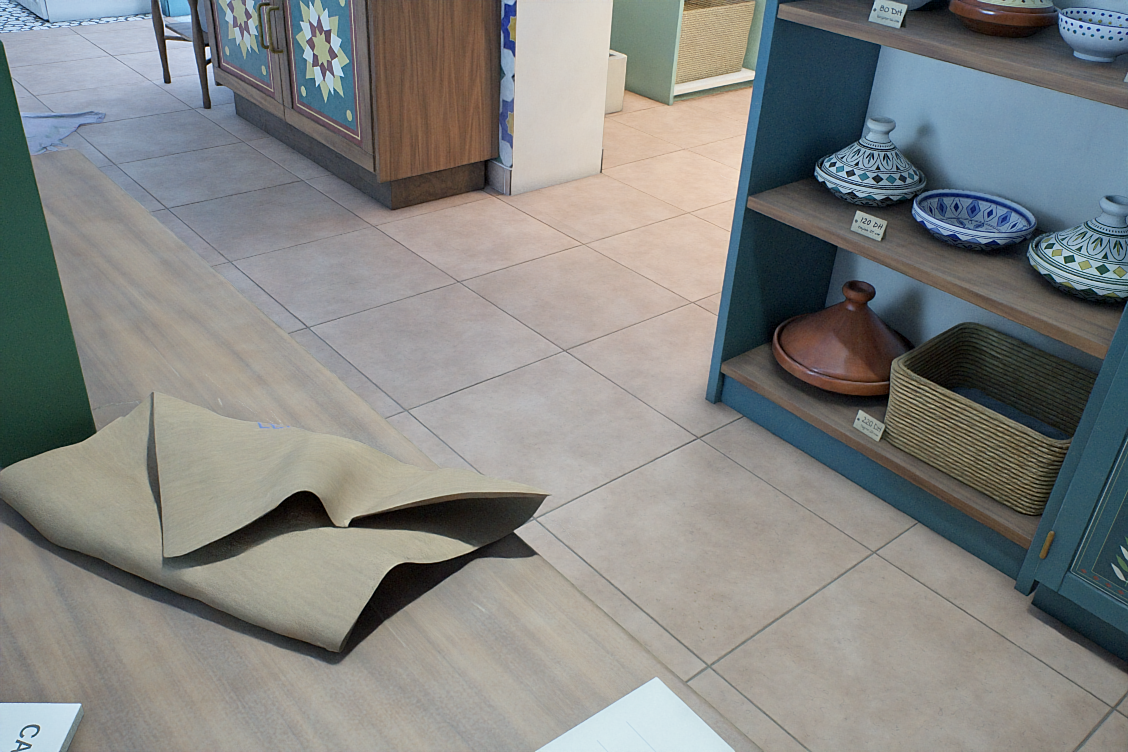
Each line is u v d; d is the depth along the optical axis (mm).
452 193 2883
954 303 1886
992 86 1702
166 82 3672
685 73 3860
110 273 715
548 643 437
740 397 1972
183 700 401
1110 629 1474
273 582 433
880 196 1714
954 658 1460
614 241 2677
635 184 3051
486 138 2838
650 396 2024
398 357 2101
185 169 2952
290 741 387
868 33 1495
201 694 404
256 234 2589
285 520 463
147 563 444
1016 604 1564
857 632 1494
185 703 399
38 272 485
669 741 381
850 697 1387
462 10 2601
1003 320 1820
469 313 2284
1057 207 1680
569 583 471
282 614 425
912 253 1596
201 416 516
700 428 1935
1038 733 1352
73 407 527
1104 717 1384
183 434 505
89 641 424
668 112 3714
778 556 1630
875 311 2032
